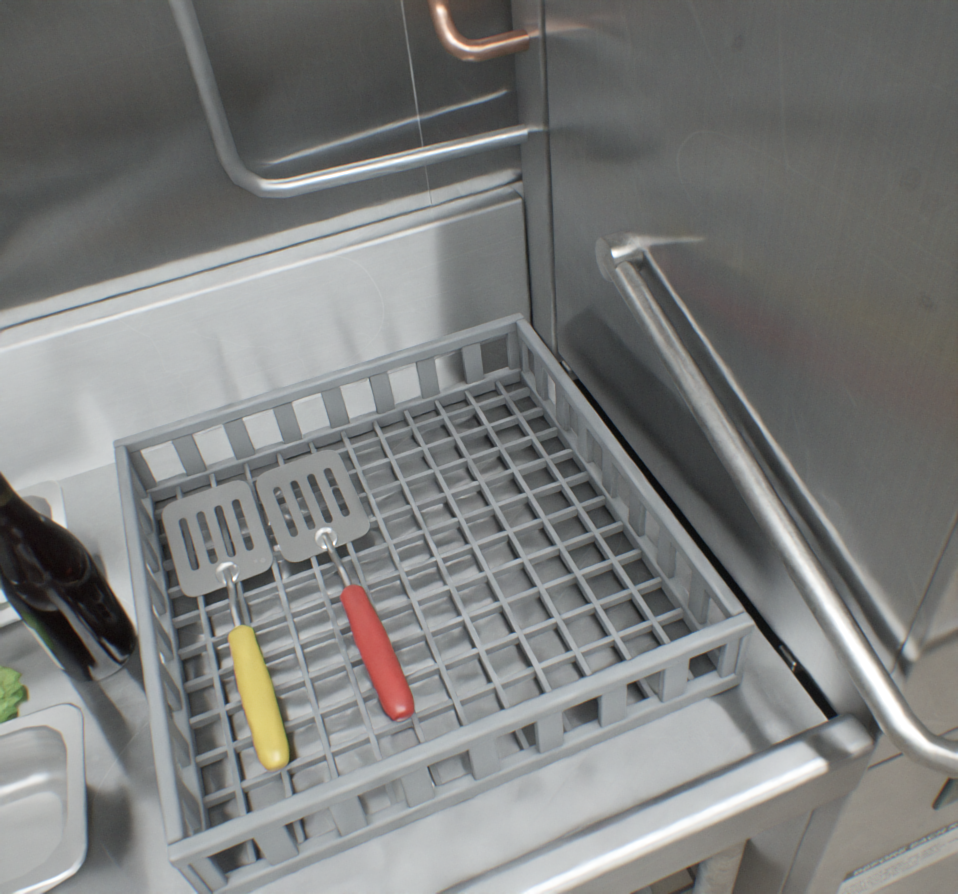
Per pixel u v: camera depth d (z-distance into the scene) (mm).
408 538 970
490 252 1131
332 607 928
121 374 1054
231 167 955
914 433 572
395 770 697
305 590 954
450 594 923
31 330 1000
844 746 717
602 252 870
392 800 764
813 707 801
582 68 850
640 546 926
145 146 939
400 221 1087
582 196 947
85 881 758
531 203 1088
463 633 895
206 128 950
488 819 760
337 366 1159
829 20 525
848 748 716
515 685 848
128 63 883
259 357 1107
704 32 646
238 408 1026
